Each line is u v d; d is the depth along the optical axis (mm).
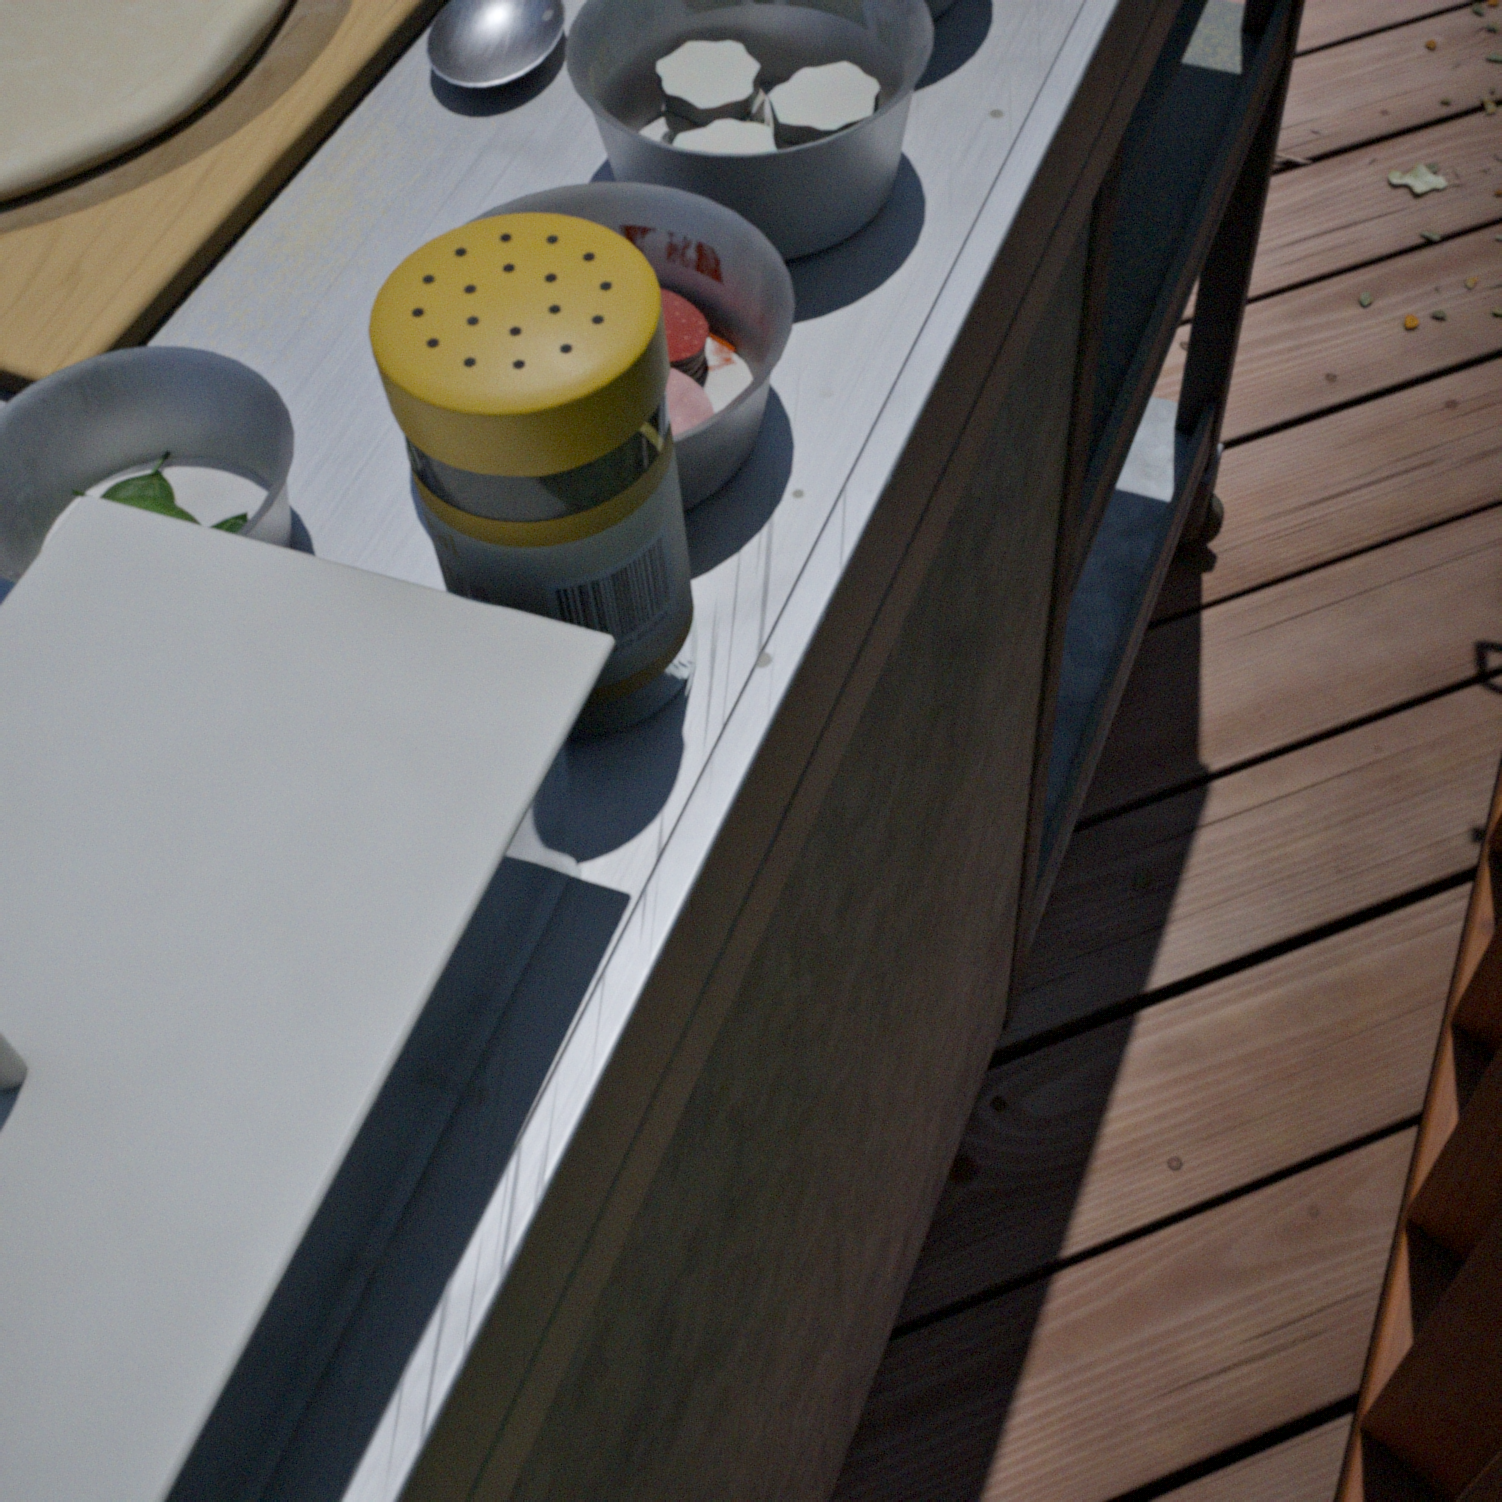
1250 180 1389
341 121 706
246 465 601
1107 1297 1334
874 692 636
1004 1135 1407
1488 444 1768
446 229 669
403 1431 389
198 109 692
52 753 449
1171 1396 1294
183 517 579
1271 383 1825
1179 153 1231
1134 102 731
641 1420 611
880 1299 1108
